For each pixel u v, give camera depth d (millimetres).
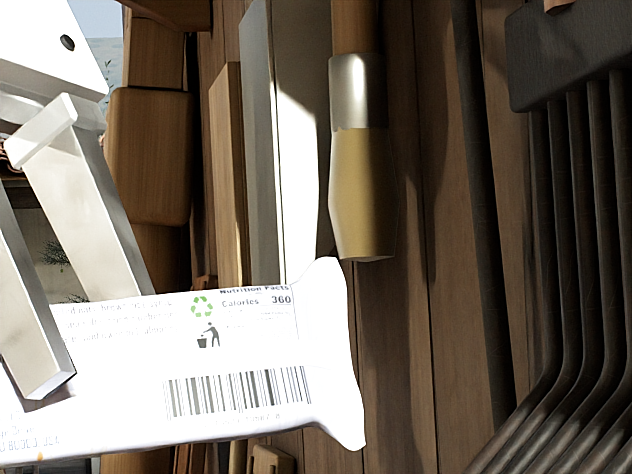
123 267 533
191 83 1835
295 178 836
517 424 500
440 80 738
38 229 12782
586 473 410
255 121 894
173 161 1739
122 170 1730
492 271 610
